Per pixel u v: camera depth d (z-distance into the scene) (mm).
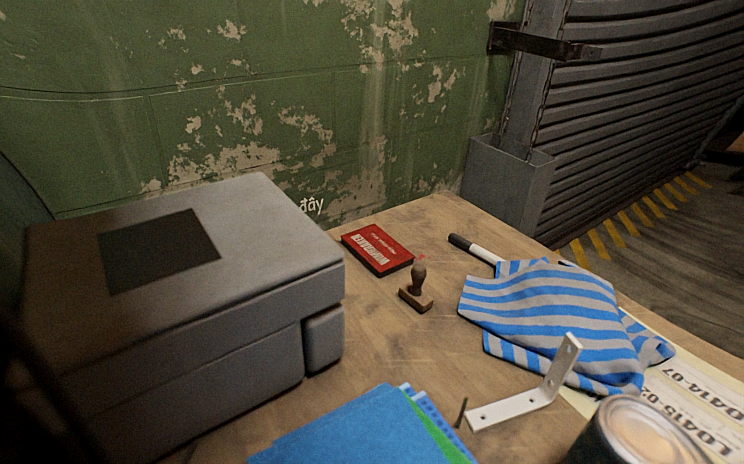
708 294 1847
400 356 460
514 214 1261
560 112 1490
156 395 302
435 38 1025
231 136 823
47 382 217
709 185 2901
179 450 354
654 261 2045
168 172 777
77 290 295
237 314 314
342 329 414
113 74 644
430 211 741
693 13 1758
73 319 272
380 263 579
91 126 660
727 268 2033
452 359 460
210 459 349
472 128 1301
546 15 1160
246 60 766
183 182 806
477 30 1101
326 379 429
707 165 3236
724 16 1992
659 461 278
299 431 373
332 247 360
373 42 920
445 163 1304
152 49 659
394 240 630
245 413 390
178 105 728
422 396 407
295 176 968
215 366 326
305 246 359
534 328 469
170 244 350
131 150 714
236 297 306
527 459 365
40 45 595
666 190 2796
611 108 1796
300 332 379
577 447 320
